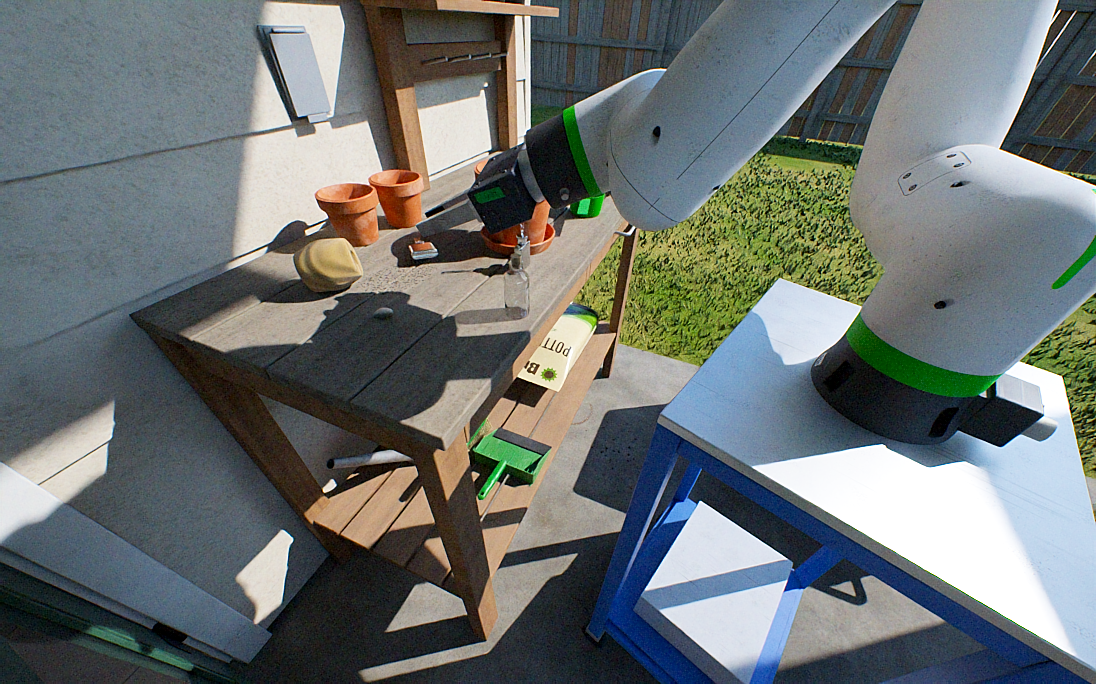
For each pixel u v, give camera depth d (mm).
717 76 284
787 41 263
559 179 463
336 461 861
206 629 847
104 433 604
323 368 514
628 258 1434
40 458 548
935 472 399
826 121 5878
